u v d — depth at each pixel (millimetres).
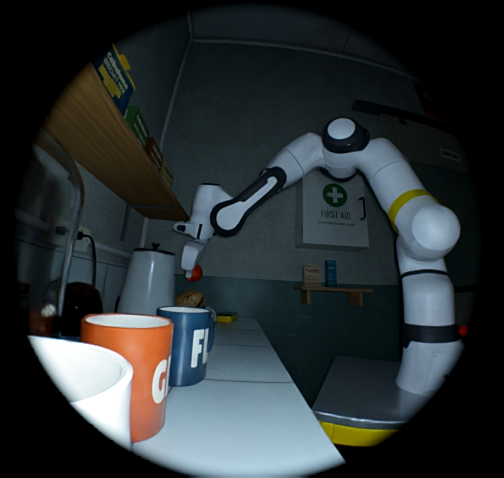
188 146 1129
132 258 545
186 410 199
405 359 409
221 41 1325
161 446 138
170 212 893
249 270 996
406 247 441
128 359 142
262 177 581
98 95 312
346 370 519
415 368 375
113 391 58
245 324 774
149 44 786
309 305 974
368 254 1044
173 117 1169
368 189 1127
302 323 954
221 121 1176
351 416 302
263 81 1266
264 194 588
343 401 355
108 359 90
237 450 145
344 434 294
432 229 358
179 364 252
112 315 199
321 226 929
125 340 143
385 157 494
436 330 366
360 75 1341
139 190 690
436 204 382
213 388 256
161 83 995
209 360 363
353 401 353
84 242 554
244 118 1189
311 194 961
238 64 1294
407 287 442
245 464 128
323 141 547
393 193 472
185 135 1144
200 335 272
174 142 1131
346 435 292
